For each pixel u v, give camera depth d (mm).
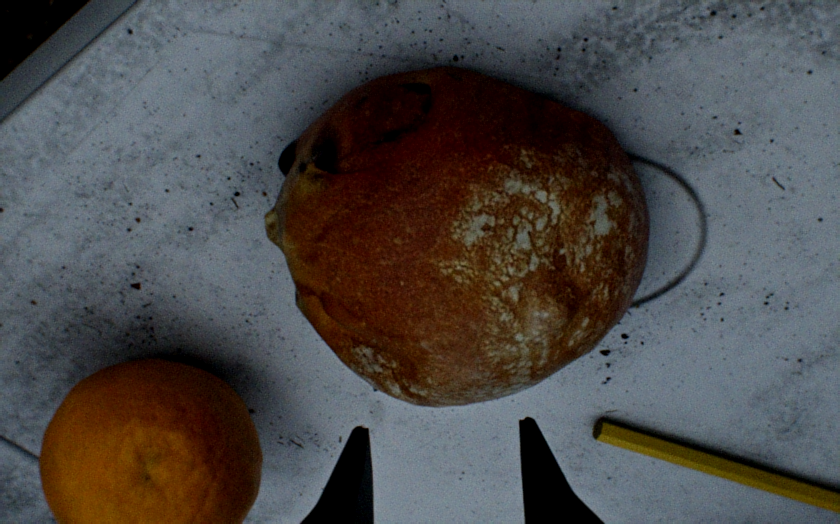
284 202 323
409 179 301
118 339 414
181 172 360
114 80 337
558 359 325
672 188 354
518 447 445
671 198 357
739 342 399
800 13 311
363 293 310
